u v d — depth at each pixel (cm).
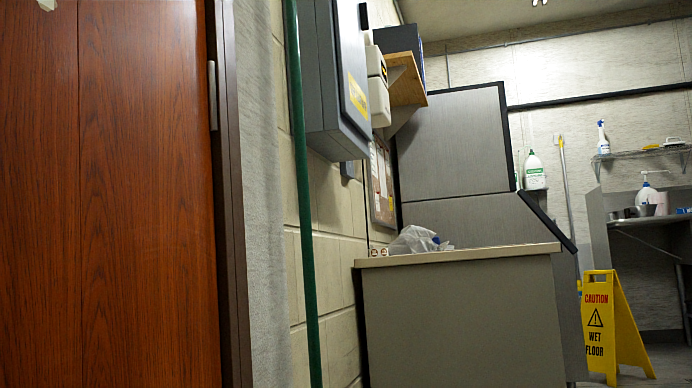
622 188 439.9
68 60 56.8
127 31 67.6
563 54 461.6
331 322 142.3
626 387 296.4
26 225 49.2
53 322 51.1
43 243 50.9
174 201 74.1
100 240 58.7
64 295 52.8
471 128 274.4
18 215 48.4
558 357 154.4
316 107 124.2
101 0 63.2
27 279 48.7
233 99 93.0
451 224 271.3
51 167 52.9
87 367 54.8
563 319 255.3
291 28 112.3
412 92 247.1
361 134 148.2
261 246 101.5
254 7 111.2
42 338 49.6
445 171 274.9
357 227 186.1
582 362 251.5
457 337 161.0
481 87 275.4
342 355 149.5
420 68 246.8
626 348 321.7
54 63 54.8
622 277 432.7
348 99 128.8
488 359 158.4
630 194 432.5
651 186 435.4
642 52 448.1
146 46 71.4
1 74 48.3
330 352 138.4
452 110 277.5
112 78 63.7
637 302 428.4
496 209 267.4
